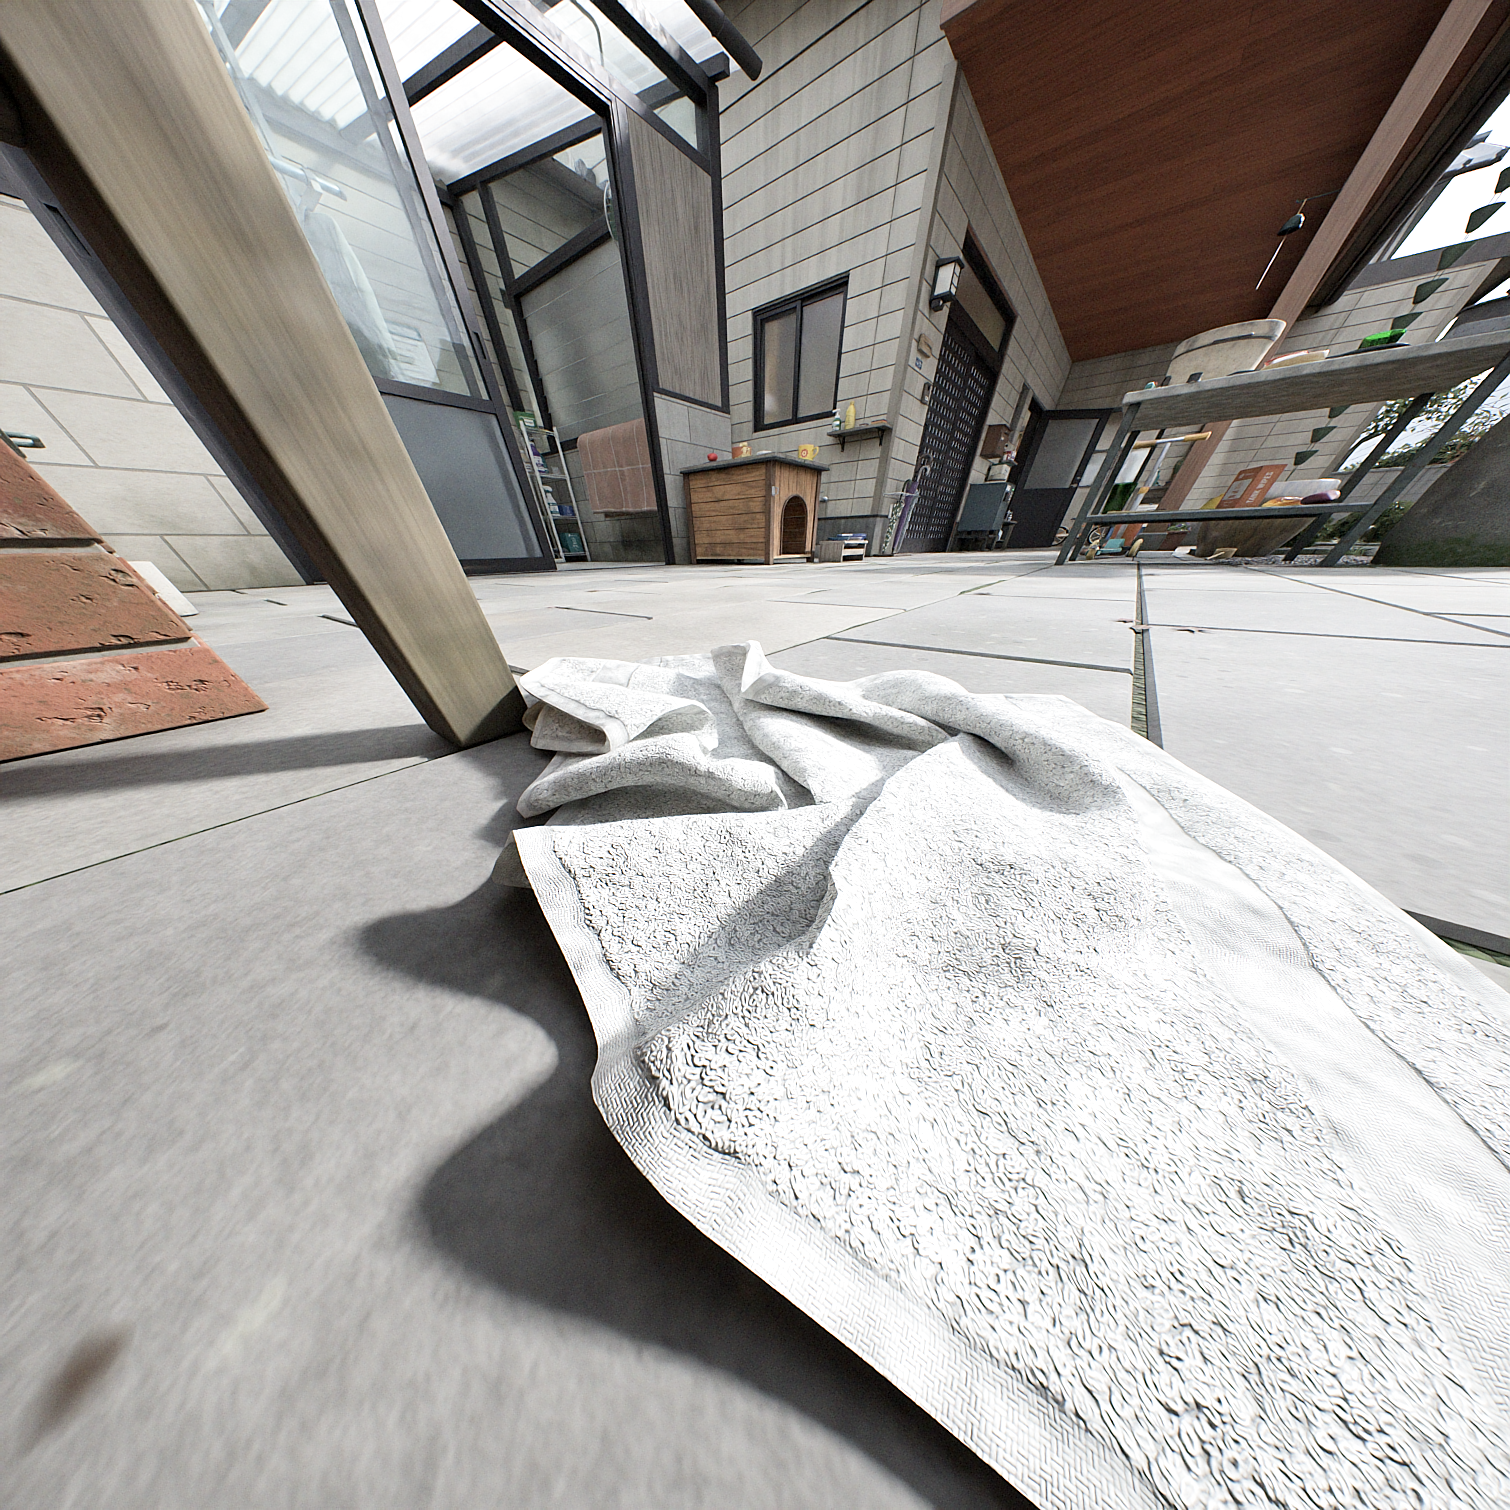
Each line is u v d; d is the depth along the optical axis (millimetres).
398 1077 85
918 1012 86
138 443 1150
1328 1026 87
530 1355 55
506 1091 82
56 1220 67
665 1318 58
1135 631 503
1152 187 2750
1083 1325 53
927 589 970
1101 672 337
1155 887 120
